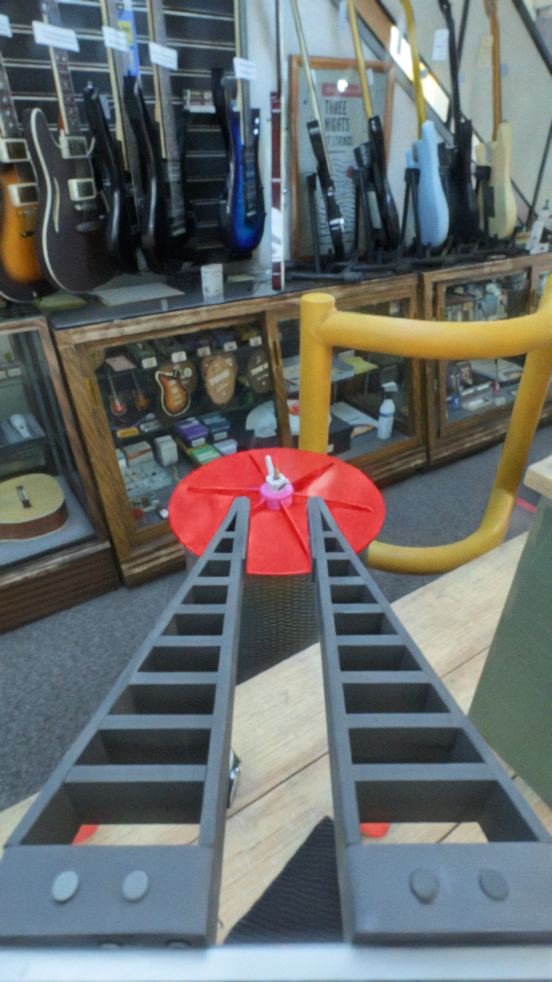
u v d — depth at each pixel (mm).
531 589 449
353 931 81
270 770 543
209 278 1809
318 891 447
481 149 2384
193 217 1697
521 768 529
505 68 2095
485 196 2350
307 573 828
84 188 1451
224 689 116
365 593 147
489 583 770
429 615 719
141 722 109
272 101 1596
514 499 1759
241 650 1012
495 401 2807
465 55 2508
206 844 89
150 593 1923
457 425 2585
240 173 1665
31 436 1831
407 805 105
